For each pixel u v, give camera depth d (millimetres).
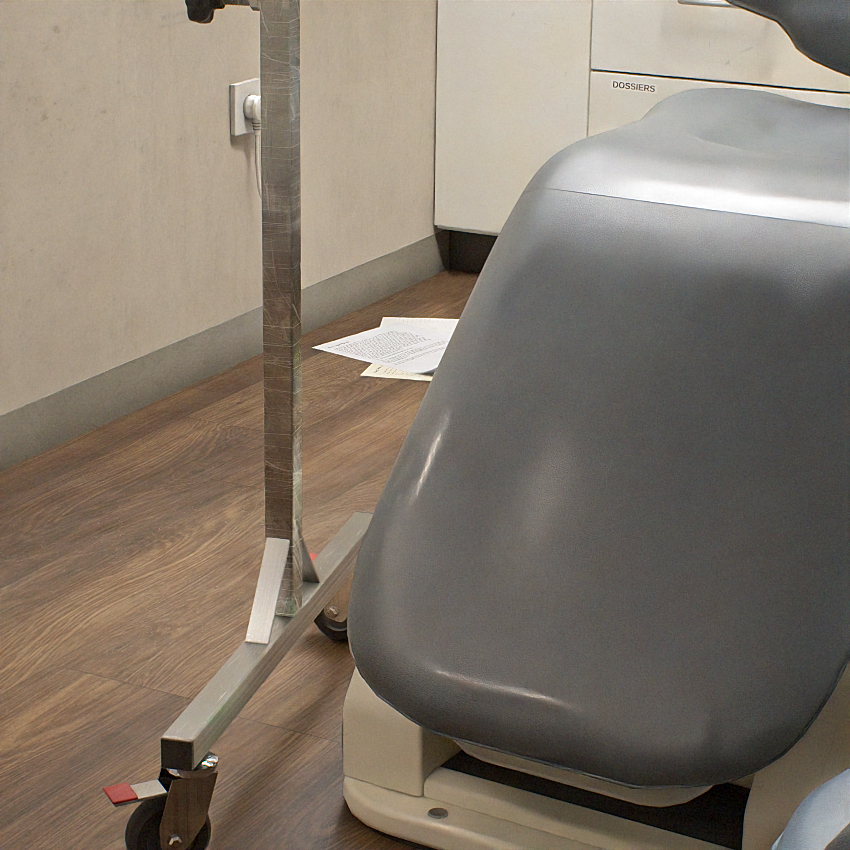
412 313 3939
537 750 1904
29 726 2327
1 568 2751
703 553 1918
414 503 2048
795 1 2585
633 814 2039
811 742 1922
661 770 1847
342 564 2390
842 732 1914
